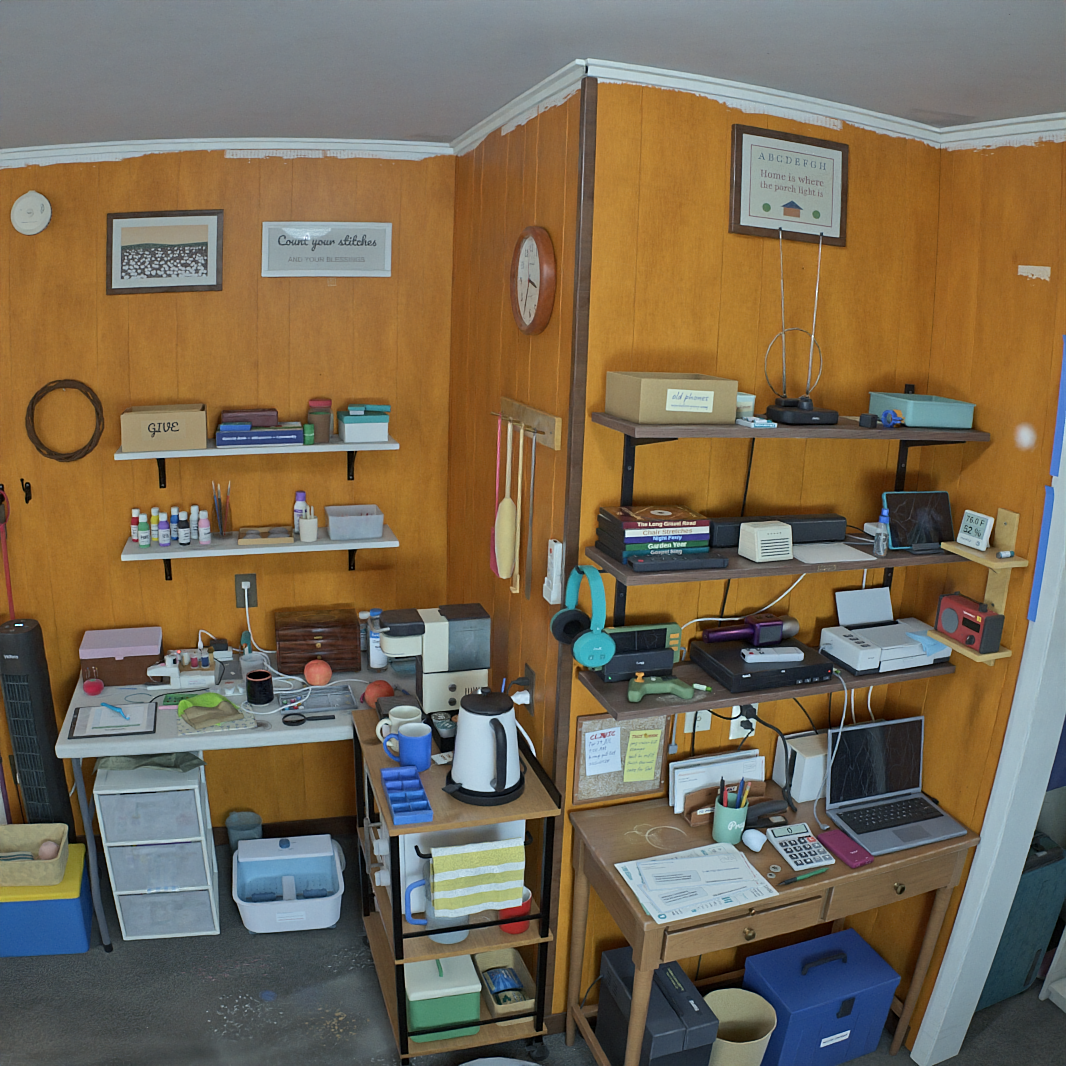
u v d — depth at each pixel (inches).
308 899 103.17
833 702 89.94
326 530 113.87
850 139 74.41
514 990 90.64
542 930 81.75
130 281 99.71
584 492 75.64
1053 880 86.52
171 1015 88.56
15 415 100.00
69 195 95.21
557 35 59.30
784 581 84.07
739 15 51.60
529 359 84.02
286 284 106.25
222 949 100.62
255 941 102.77
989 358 75.12
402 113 88.36
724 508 80.05
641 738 83.34
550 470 79.96
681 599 81.14
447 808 77.97
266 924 102.79
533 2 51.89
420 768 83.72
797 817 81.70
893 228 78.02
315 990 95.39
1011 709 74.07
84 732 90.95
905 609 88.79
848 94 68.74
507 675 96.26
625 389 68.13
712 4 49.97
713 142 70.87
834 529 79.13
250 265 104.32
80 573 107.39
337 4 51.84
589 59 64.93
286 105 82.60
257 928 102.79
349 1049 86.85
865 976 83.92
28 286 96.54
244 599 114.59
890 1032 88.73
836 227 75.39
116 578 109.01
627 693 72.63
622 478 76.14
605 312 72.10
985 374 75.82
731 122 70.84
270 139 99.79
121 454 97.43
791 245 75.40
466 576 111.51
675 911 67.90
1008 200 70.17
